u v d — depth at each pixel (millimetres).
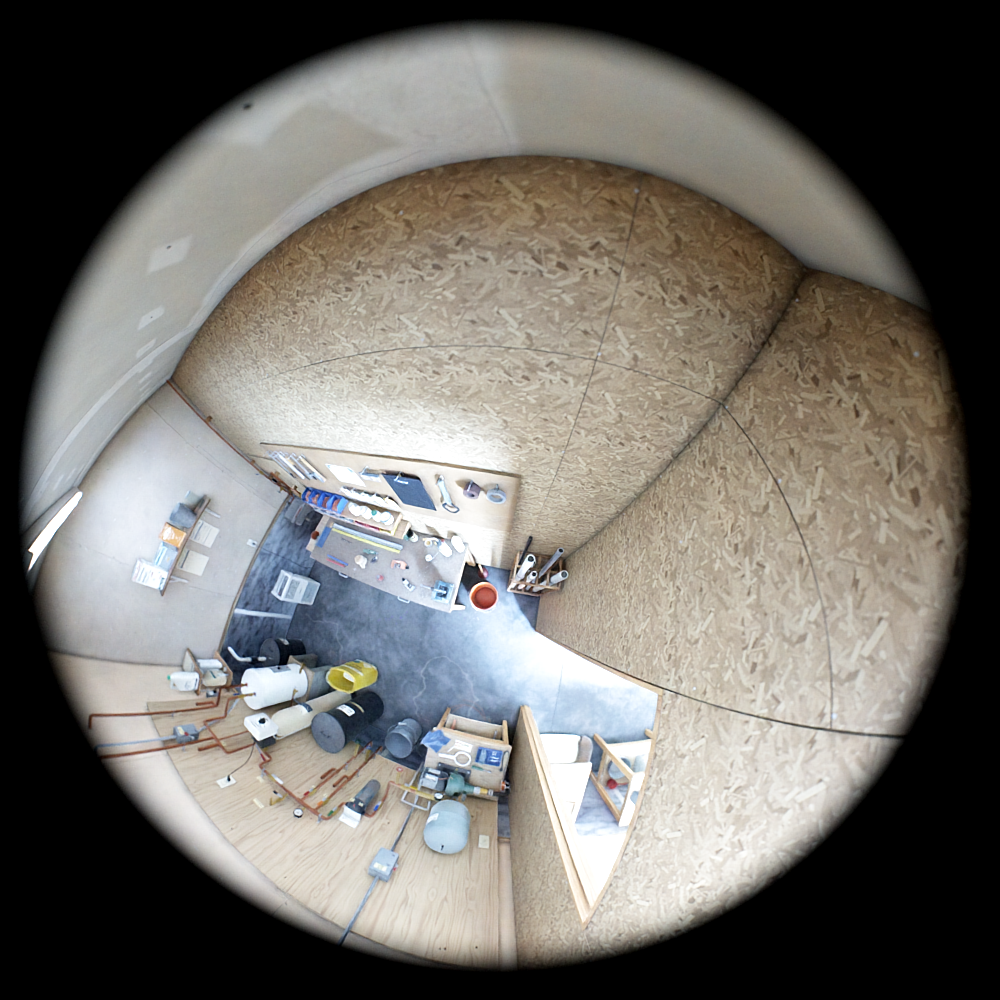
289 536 1964
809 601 92
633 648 495
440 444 713
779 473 181
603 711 1457
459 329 364
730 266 111
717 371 271
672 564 451
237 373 468
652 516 596
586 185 103
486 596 2262
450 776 782
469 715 1515
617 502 783
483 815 547
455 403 546
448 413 582
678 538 450
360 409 618
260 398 605
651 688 345
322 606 2069
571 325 315
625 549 733
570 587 1298
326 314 326
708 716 165
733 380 266
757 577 198
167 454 524
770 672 107
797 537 137
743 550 243
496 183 121
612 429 501
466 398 525
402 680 1692
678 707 241
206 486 923
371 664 1755
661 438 472
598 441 550
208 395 587
